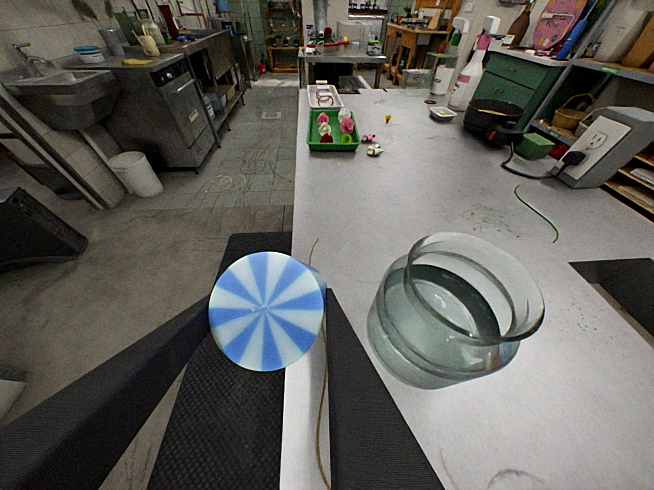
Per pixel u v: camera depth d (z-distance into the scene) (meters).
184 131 1.853
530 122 1.961
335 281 0.329
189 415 0.913
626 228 0.418
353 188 0.492
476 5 3.053
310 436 0.212
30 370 1.019
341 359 0.077
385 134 0.694
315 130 0.699
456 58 3.481
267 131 2.897
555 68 1.718
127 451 0.844
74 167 1.513
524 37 2.403
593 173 0.474
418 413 0.225
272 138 2.754
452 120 0.787
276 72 5.194
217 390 0.973
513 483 0.193
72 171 1.503
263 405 0.940
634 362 0.260
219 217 1.751
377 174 0.533
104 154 1.686
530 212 0.446
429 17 4.186
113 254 1.484
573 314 0.300
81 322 1.173
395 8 4.907
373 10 4.604
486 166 0.569
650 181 1.145
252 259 0.119
